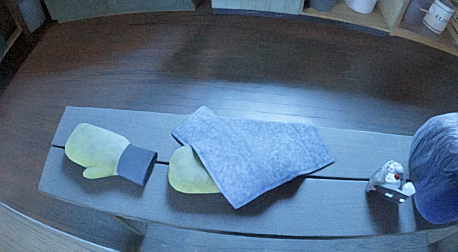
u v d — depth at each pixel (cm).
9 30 141.8
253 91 131.3
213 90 130.7
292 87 133.8
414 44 164.5
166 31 154.4
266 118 123.5
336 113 126.8
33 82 132.8
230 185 55.8
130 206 55.8
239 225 55.3
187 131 66.1
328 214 57.1
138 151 60.1
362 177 61.9
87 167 57.2
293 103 128.6
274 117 124.0
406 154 65.5
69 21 167.2
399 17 150.7
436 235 87.2
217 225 55.1
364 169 63.0
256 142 63.2
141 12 166.9
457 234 93.5
